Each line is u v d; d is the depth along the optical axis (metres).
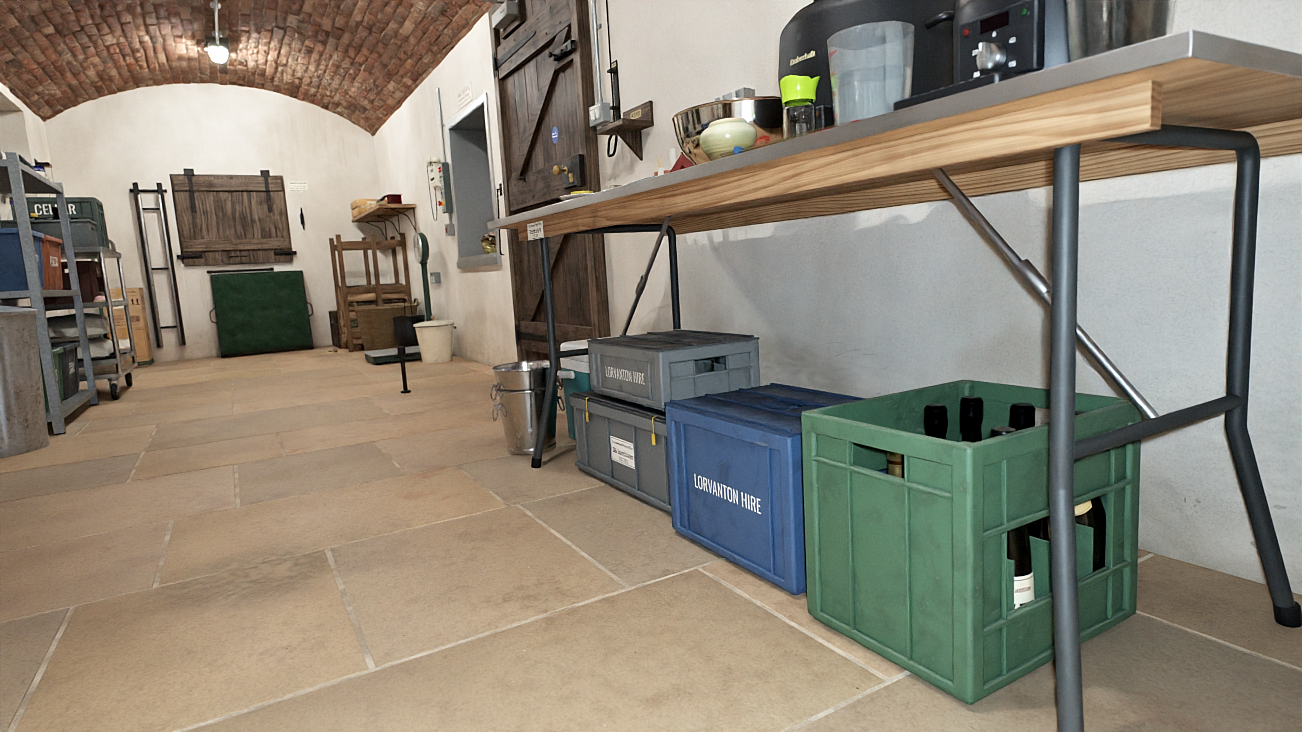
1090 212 1.359
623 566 1.414
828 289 1.973
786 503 1.215
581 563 1.440
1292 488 1.145
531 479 2.049
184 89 6.355
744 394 1.570
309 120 6.869
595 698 0.984
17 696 1.080
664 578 1.355
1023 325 1.499
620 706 0.963
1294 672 0.954
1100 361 0.981
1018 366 1.519
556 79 3.255
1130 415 1.042
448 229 5.033
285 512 1.884
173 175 6.365
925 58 1.170
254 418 3.299
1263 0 1.107
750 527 1.326
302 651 1.159
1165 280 1.264
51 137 5.928
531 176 3.583
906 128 0.850
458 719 0.957
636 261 2.876
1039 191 1.437
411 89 5.569
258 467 2.382
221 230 6.556
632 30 2.699
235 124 6.568
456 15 4.199
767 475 1.253
